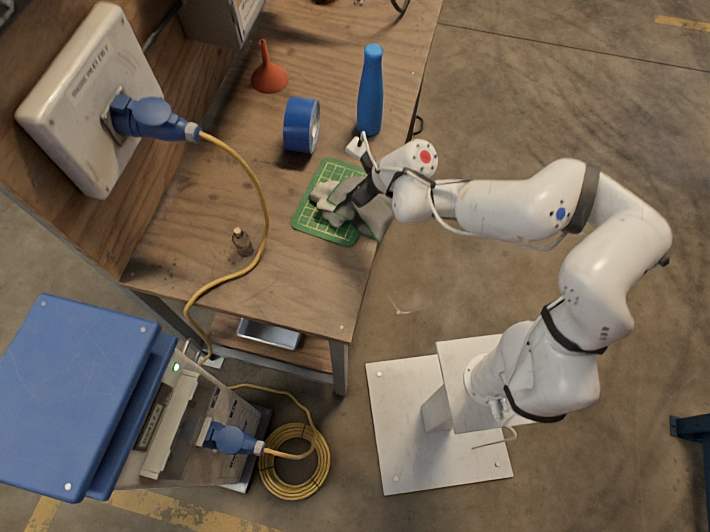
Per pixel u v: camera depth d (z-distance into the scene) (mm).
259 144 1260
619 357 1886
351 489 1667
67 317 758
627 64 2598
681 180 2264
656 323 1950
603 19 2754
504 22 2735
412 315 1951
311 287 1083
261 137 1270
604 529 1624
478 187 695
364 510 1639
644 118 2430
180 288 1077
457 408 1070
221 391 1193
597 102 2475
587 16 2764
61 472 660
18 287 1984
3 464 664
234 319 1728
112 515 1624
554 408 716
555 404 701
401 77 1373
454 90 2500
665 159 2318
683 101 2484
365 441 1737
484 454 1711
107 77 802
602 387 1833
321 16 1482
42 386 711
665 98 2492
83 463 665
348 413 1779
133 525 1612
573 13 2774
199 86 1209
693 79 2553
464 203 706
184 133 831
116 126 835
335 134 1278
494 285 2015
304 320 1048
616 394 1822
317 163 1235
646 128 2402
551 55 2622
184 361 918
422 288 2004
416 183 821
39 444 675
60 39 749
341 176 1214
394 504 1649
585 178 621
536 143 2352
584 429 1765
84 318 758
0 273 2011
